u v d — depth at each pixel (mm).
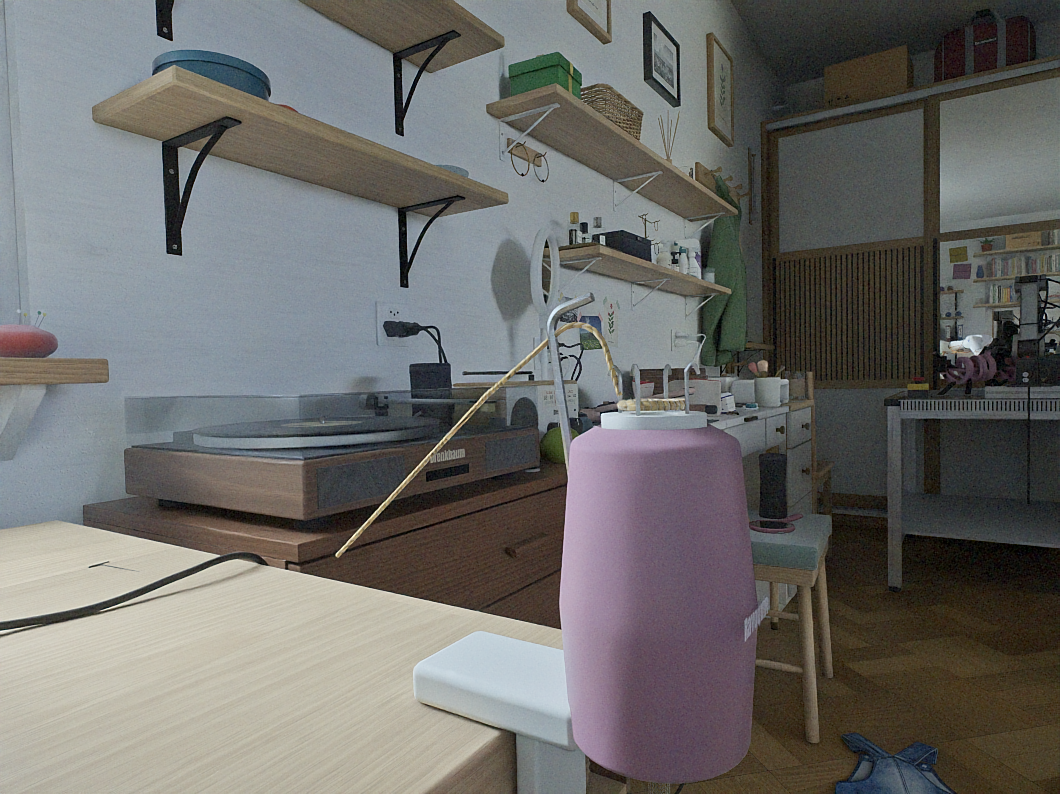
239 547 652
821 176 3695
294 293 1143
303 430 737
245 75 872
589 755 210
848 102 3544
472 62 1559
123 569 461
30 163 818
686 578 193
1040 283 2392
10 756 229
